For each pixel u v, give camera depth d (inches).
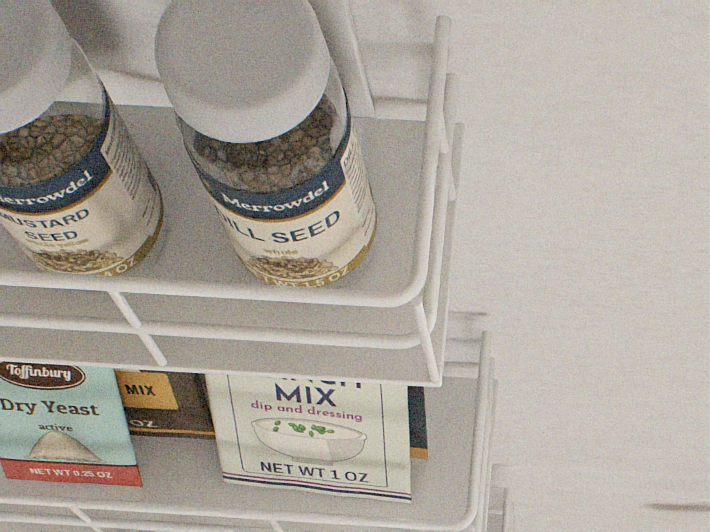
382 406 25.78
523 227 22.99
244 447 26.94
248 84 14.99
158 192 18.74
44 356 18.85
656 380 28.69
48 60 15.12
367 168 19.43
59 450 27.17
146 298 19.02
